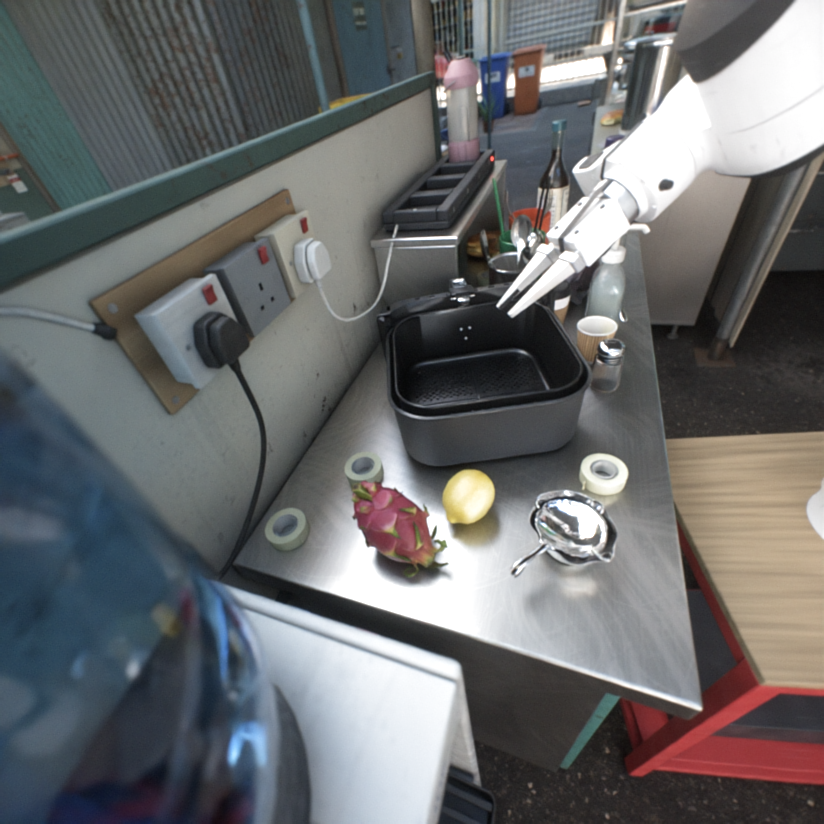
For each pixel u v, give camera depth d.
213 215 0.457
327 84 3.082
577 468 0.558
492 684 0.611
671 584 0.430
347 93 3.287
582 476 0.531
